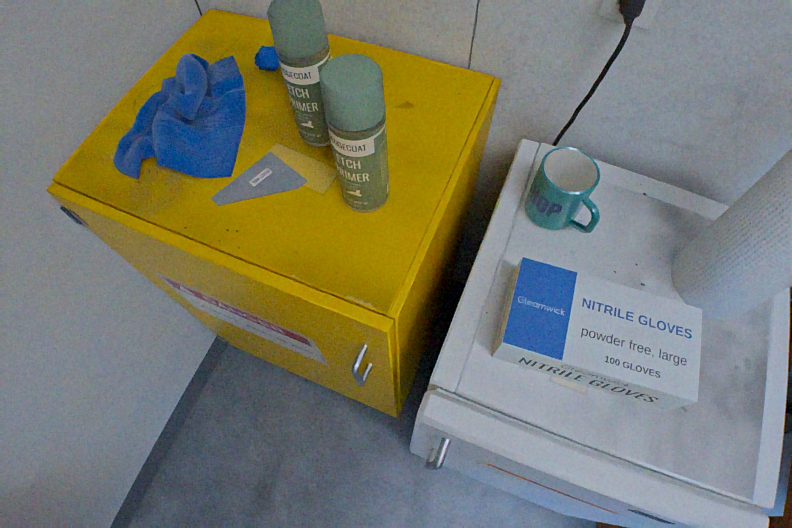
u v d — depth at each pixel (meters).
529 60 0.658
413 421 1.334
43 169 0.642
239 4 0.780
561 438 0.539
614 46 0.582
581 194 0.573
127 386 1.020
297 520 1.213
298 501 1.236
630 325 0.521
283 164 0.620
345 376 0.952
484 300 0.612
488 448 0.531
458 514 1.216
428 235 0.567
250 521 1.211
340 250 0.559
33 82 0.574
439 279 0.915
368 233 0.569
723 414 0.534
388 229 0.572
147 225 0.584
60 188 0.616
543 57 0.644
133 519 1.206
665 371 0.495
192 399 1.340
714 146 0.643
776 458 0.504
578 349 0.509
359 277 0.541
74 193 0.611
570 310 0.531
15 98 0.557
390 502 1.234
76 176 0.622
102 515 1.060
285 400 1.366
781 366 0.558
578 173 0.632
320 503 1.234
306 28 0.470
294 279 0.547
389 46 0.740
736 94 0.558
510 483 0.870
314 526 1.206
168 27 0.774
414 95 0.680
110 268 0.854
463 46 0.684
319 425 1.332
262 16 0.786
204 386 1.387
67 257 0.744
